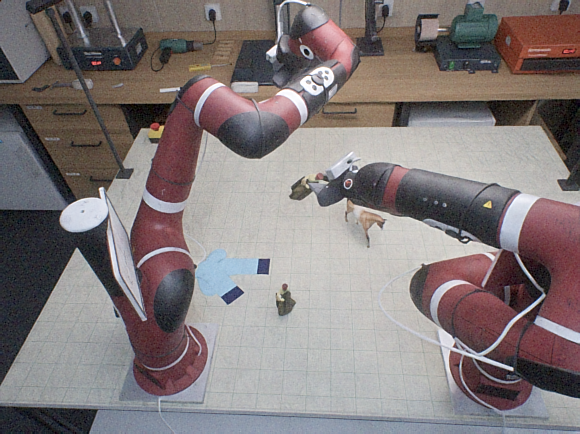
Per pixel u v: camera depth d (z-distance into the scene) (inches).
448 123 84.65
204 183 68.06
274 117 32.89
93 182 98.88
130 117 86.43
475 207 24.21
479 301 27.46
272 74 82.29
